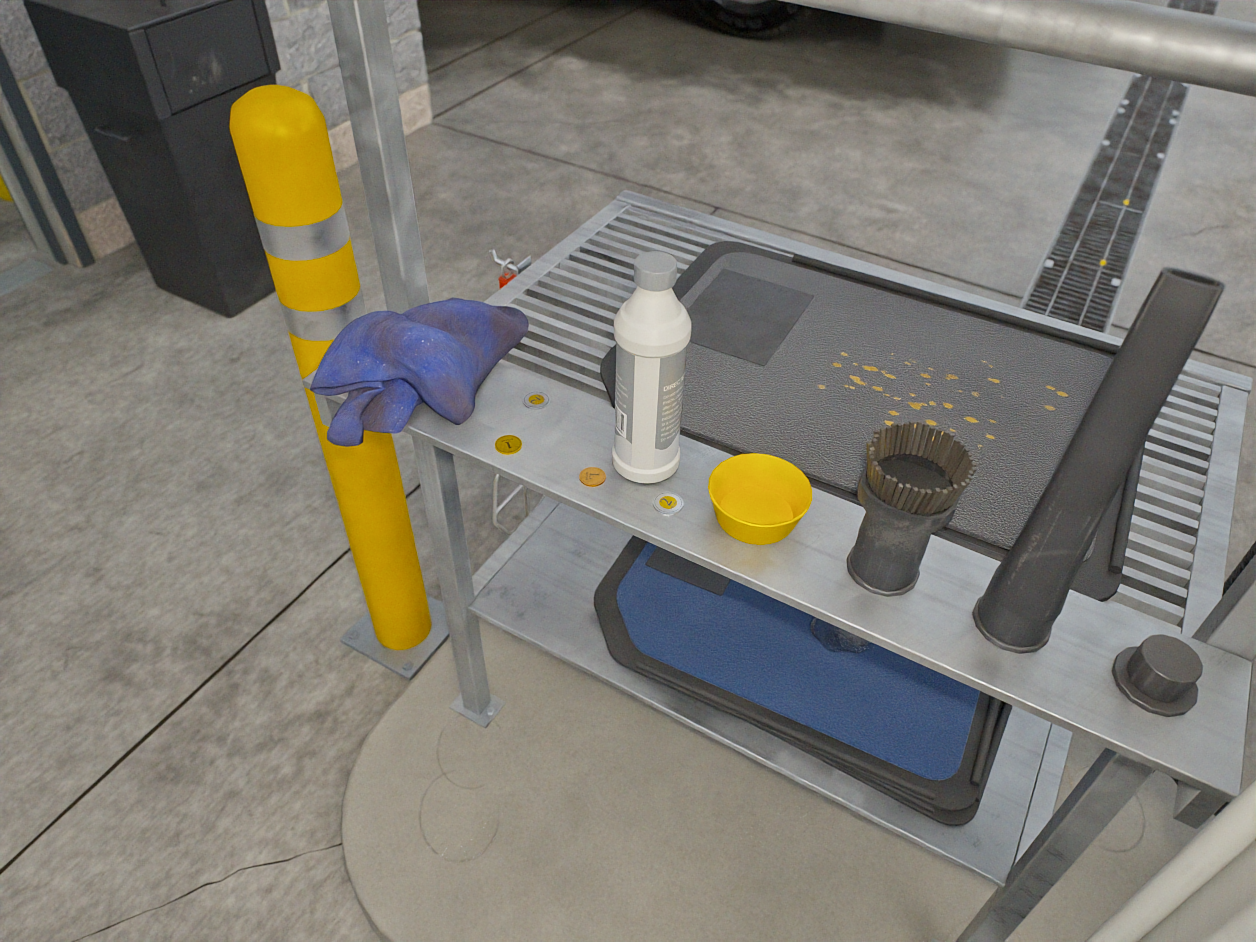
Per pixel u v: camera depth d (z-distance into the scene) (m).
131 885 1.486
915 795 1.168
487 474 2.201
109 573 1.948
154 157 2.303
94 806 1.579
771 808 1.488
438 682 1.640
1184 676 0.668
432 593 1.936
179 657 1.802
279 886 1.491
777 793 1.507
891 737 1.221
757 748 1.235
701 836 1.450
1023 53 4.419
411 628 1.784
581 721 1.592
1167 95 4.087
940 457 0.715
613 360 1.083
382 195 0.908
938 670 0.715
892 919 1.367
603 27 4.502
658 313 0.726
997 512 0.912
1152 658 0.678
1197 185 3.447
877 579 0.749
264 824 1.565
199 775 1.626
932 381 1.064
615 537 1.504
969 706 1.259
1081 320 2.763
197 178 2.346
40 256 2.843
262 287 2.686
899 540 0.713
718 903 1.377
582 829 1.453
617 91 3.926
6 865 1.502
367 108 0.846
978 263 2.987
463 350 0.905
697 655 1.306
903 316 1.160
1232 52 0.589
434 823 1.453
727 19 4.398
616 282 1.222
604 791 1.500
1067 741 1.257
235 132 1.094
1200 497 0.956
